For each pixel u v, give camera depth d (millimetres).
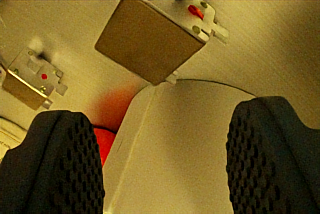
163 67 137
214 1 128
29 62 198
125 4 110
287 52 138
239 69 162
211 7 130
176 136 157
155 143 159
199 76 179
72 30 177
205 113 163
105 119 278
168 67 136
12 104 336
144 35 122
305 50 132
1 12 181
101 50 140
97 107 261
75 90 247
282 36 131
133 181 148
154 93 189
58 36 187
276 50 140
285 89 162
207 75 176
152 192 138
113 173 161
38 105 231
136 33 123
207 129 156
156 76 145
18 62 200
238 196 67
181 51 124
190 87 179
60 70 225
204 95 172
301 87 156
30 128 52
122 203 141
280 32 129
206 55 161
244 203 61
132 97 227
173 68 136
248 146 58
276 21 124
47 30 185
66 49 198
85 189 59
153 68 140
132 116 192
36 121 54
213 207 129
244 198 61
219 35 123
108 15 157
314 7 110
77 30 176
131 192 143
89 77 221
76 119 59
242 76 166
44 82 212
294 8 114
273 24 127
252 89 173
